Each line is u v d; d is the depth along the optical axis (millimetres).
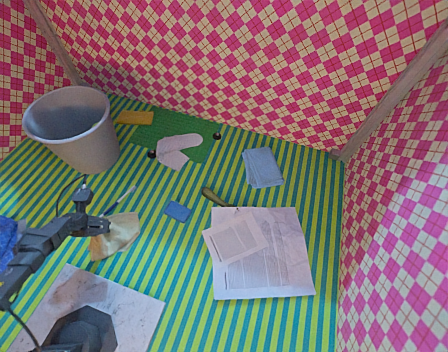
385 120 830
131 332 702
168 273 808
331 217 937
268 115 1053
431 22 628
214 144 1115
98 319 709
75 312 717
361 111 890
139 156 1064
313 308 765
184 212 902
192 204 948
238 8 741
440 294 439
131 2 837
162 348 696
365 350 586
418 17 627
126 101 1252
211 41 858
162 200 953
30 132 778
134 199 951
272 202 964
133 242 860
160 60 998
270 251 847
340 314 741
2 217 875
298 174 1040
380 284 600
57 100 915
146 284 787
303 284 802
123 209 927
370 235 708
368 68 761
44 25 1001
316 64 803
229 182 1008
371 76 778
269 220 921
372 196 763
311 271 826
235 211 901
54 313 722
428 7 607
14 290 429
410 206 578
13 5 916
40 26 1012
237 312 752
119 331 702
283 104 979
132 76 1125
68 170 1013
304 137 1088
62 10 957
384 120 837
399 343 495
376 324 574
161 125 1164
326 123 985
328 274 822
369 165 846
